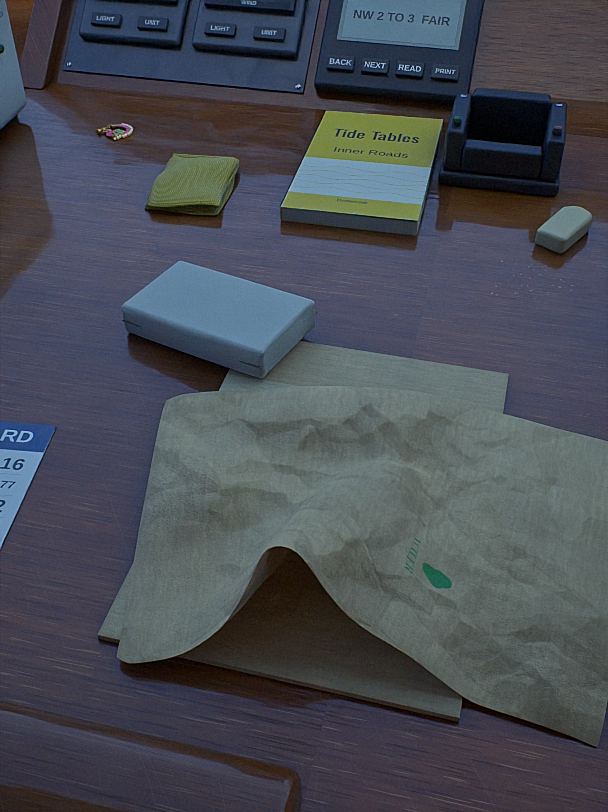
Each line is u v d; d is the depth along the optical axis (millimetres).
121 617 433
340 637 424
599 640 423
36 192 742
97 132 819
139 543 462
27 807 339
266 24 865
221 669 416
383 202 703
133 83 891
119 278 650
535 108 753
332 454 509
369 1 848
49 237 691
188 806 340
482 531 469
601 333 601
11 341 597
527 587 442
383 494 451
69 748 357
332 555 403
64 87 896
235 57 876
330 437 513
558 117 737
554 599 438
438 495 487
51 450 522
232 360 558
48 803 341
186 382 566
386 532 434
